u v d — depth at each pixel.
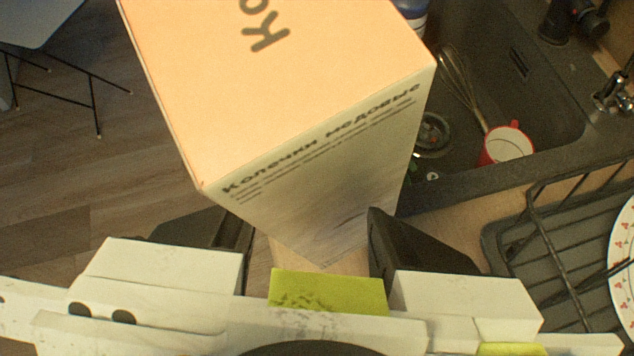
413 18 0.673
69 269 1.447
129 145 1.709
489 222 0.492
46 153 1.707
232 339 0.095
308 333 0.094
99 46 2.026
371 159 0.134
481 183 0.533
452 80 0.831
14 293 0.114
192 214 0.161
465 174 0.540
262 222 0.135
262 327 0.093
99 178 1.635
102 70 1.937
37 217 1.555
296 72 0.096
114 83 1.890
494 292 0.132
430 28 0.865
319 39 0.098
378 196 0.192
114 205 1.573
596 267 0.477
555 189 0.536
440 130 0.835
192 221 0.155
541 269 0.479
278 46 0.099
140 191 1.602
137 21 0.106
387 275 0.151
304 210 0.148
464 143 0.806
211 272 0.124
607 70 0.642
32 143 1.738
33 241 1.504
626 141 0.560
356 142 0.113
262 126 0.094
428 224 0.518
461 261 0.153
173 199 1.579
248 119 0.095
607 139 0.562
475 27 0.817
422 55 0.094
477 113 0.807
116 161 1.672
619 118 0.581
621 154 0.552
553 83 0.636
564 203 0.509
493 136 0.719
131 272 0.118
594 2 0.652
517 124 0.715
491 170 0.542
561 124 0.640
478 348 0.112
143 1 0.107
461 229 0.513
